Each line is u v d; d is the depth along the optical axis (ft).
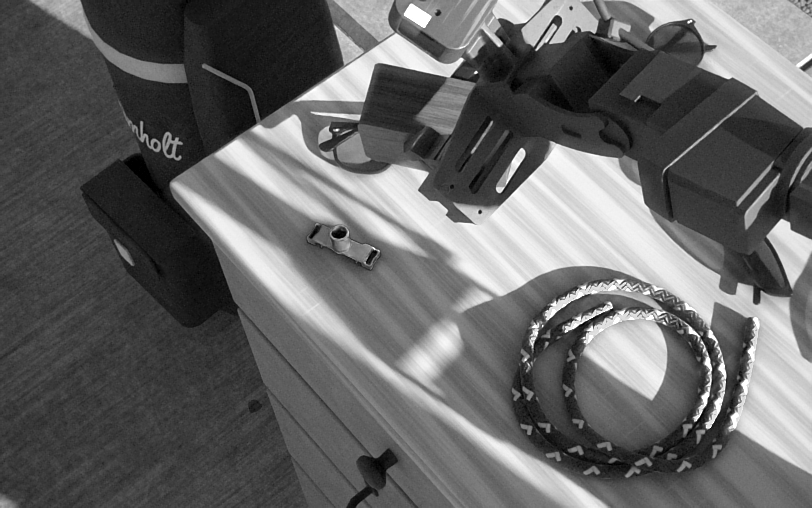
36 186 7.185
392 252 3.547
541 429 3.242
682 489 3.168
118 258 6.924
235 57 4.755
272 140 3.757
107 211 5.854
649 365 3.339
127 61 5.011
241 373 6.544
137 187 5.913
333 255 3.552
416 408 3.310
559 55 2.363
